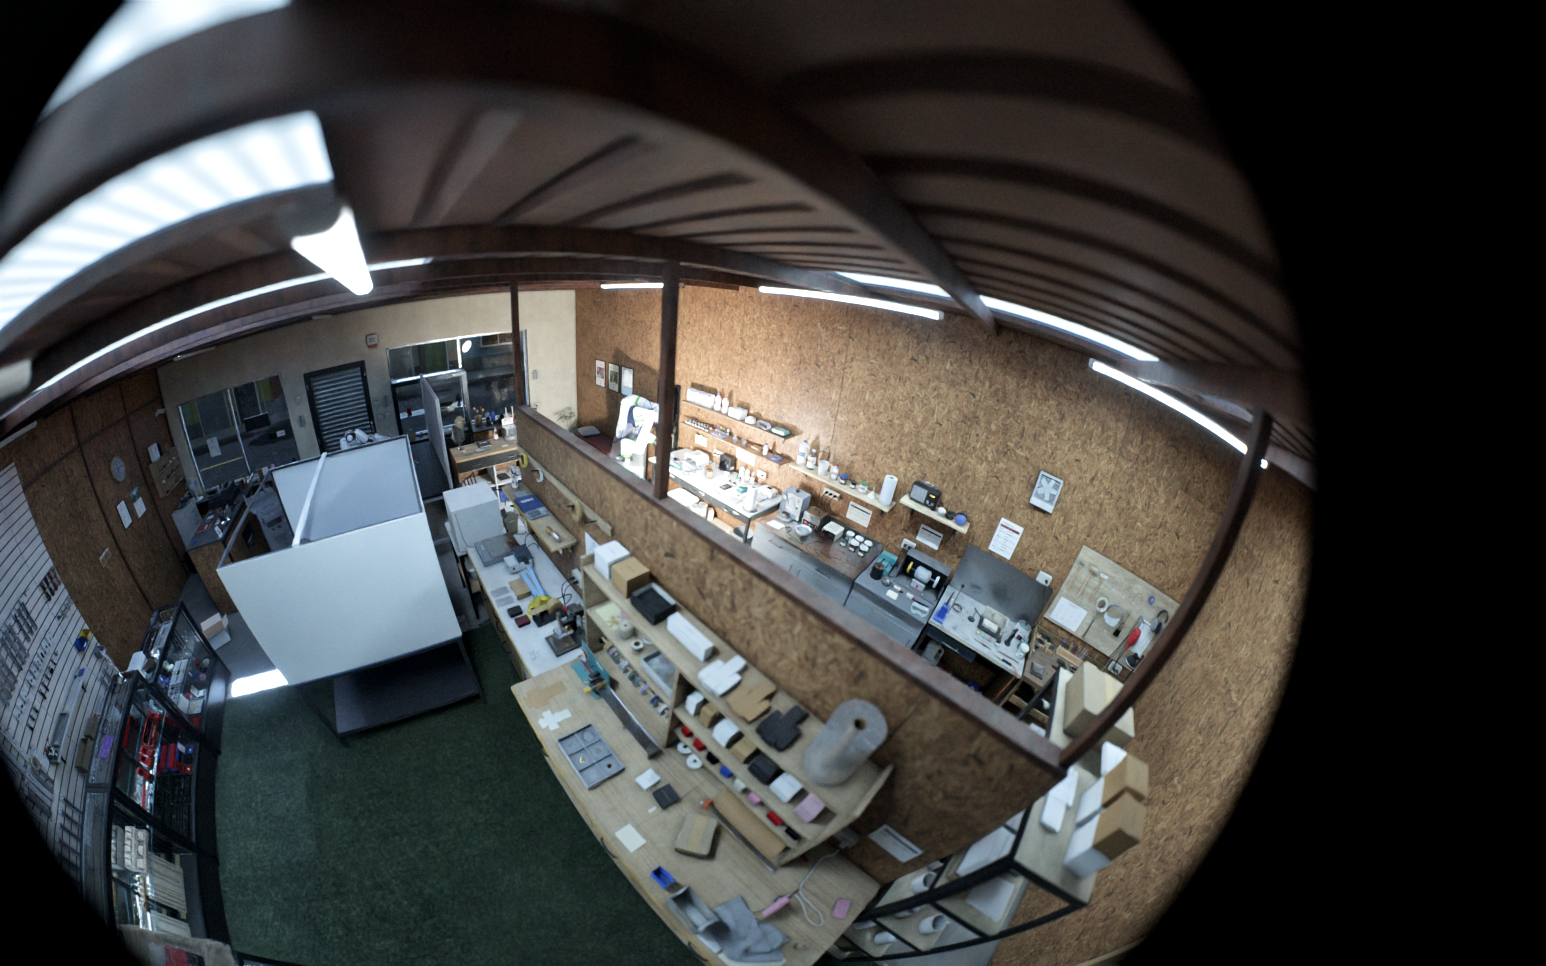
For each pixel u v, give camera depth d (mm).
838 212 360
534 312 6244
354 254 450
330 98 98
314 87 84
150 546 2299
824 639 1018
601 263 1945
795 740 1006
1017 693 1627
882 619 2587
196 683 1688
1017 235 340
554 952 1023
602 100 172
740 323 3845
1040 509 1778
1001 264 558
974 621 2103
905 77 150
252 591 1362
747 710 1108
